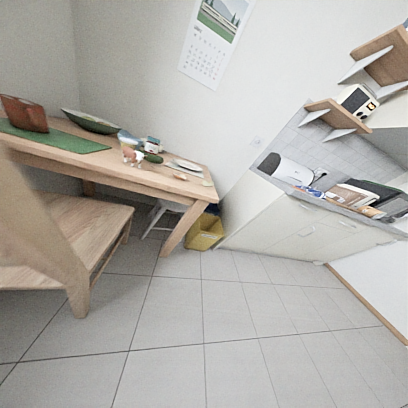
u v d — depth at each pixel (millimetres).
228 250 1213
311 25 606
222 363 565
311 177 923
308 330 835
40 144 364
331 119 826
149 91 743
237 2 551
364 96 713
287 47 650
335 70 718
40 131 414
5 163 82
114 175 408
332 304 1109
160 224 1177
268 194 769
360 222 910
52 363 423
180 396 458
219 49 641
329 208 727
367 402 633
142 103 780
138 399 424
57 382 400
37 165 409
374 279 1271
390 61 630
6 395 359
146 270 784
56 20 520
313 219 856
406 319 1055
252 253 1310
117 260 772
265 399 523
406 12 593
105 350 483
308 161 1102
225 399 487
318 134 949
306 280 1256
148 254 879
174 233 694
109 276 688
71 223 459
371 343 923
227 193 1313
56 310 522
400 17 602
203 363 545
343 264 1504
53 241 157
